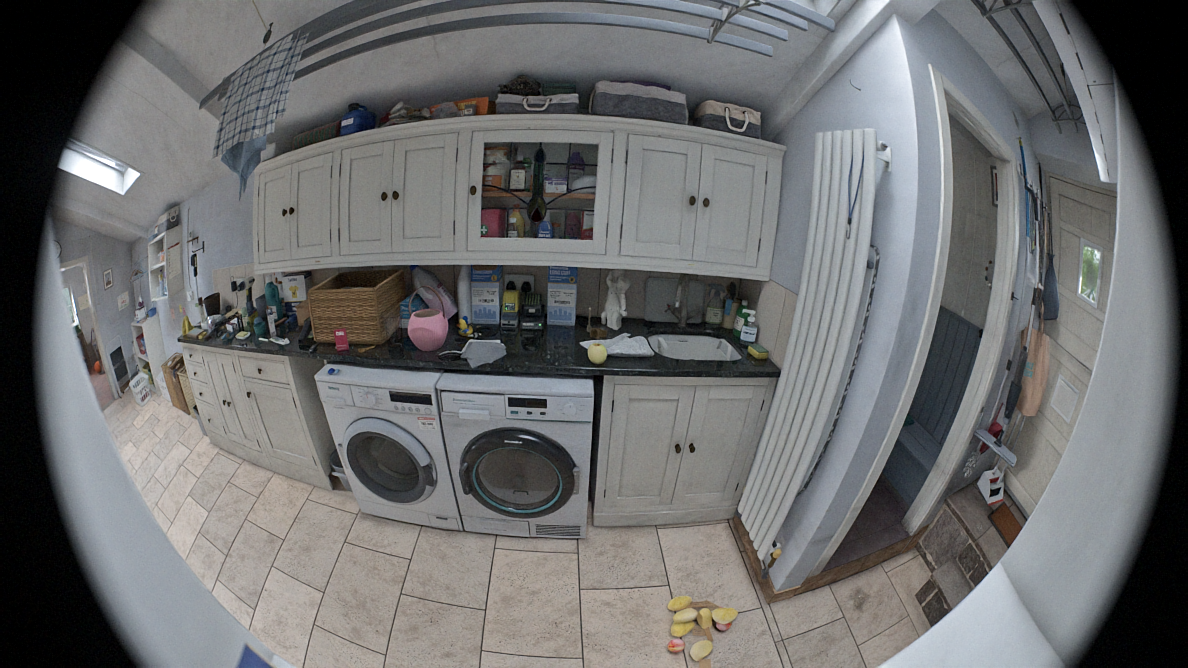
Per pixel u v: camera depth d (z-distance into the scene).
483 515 1.662
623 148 1.486
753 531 1.467
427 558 1.504
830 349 1.091
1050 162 0.503
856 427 1.063
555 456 1.500
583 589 1.485
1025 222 0.781
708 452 1.758
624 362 1.577
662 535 1.823
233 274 1.738
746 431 1.722
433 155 1.433
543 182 1.524
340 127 1.294
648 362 1.591
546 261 1.631
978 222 1.351
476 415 1.424
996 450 0.948
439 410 1.465
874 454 1.072
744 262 1.695
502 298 1.941
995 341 0.998
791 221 1.518
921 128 0.679
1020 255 0.841
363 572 1.302
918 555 1.390
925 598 1.020
